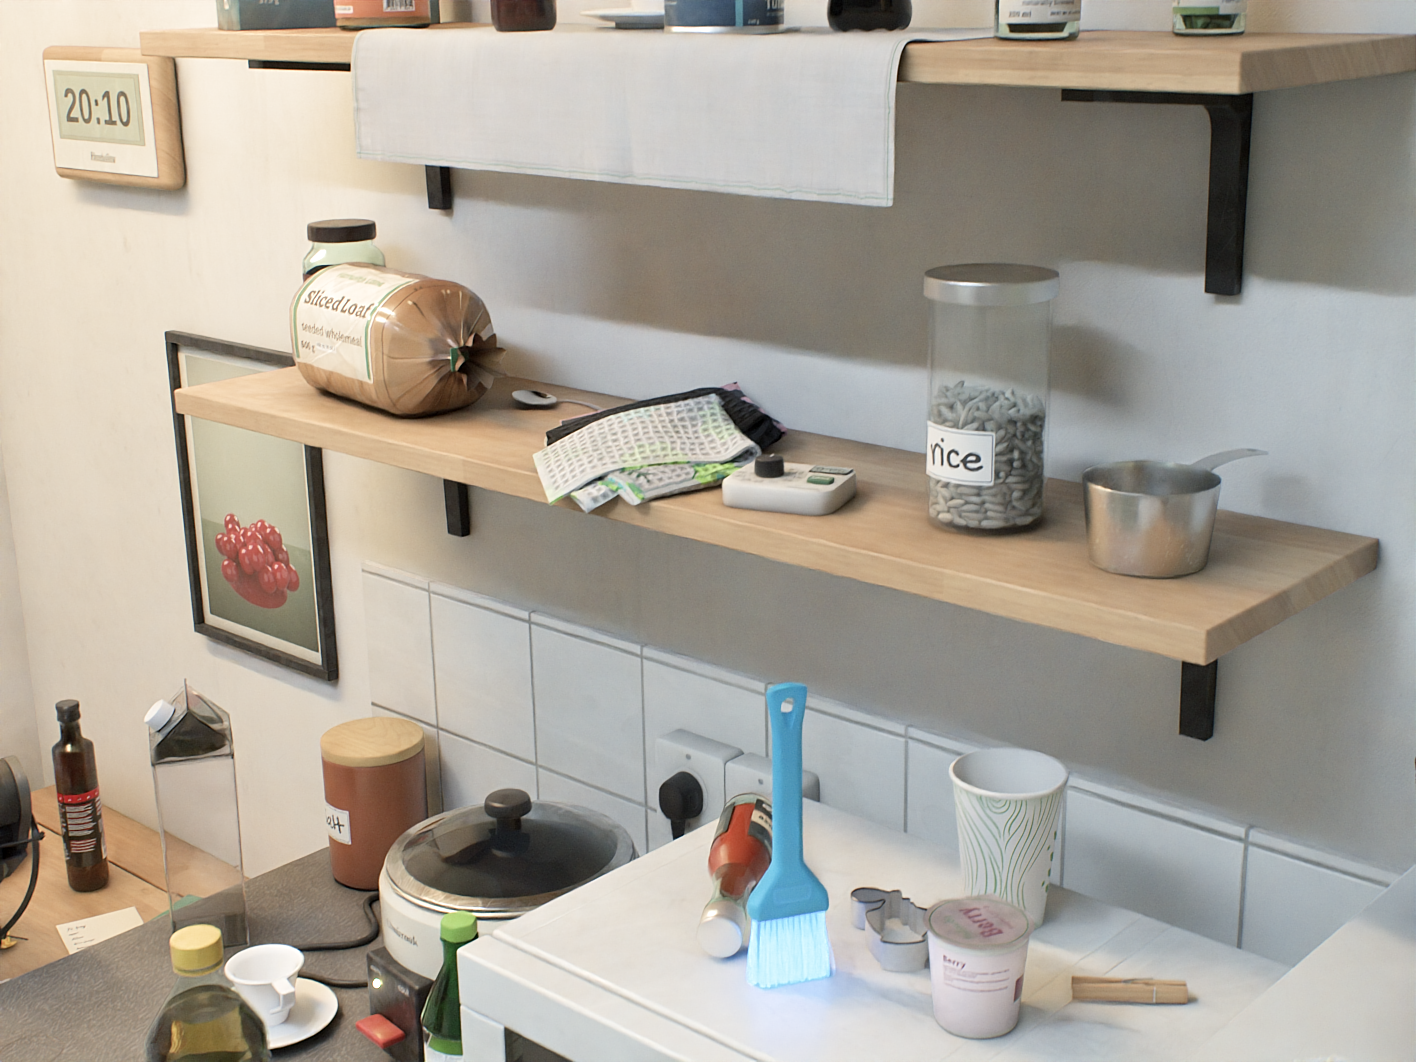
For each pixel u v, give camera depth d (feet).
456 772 6.517
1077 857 4.831
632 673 5.801
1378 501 4.115
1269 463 4.266
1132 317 4.414
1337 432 4.142
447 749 6.522
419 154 4.729
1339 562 3.981
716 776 5.516
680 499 4.509
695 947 4.244
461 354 5.239
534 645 6.084
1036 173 4.499
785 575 5.330
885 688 5.177
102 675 8.107
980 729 4.989
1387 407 4.054
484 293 5.912
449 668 6.411
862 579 4.116
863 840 4.744
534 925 4.353
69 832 7.463
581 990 4.087
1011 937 3.813
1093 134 4.375
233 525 7.118
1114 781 4.742
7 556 8.361
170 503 7.427
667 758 5.640
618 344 5.567
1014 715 4.904
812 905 4.037
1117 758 4.720
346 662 6.867
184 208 6.905
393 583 6.514
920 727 5.108
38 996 5.767
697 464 4.622
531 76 4.408
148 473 7.486
